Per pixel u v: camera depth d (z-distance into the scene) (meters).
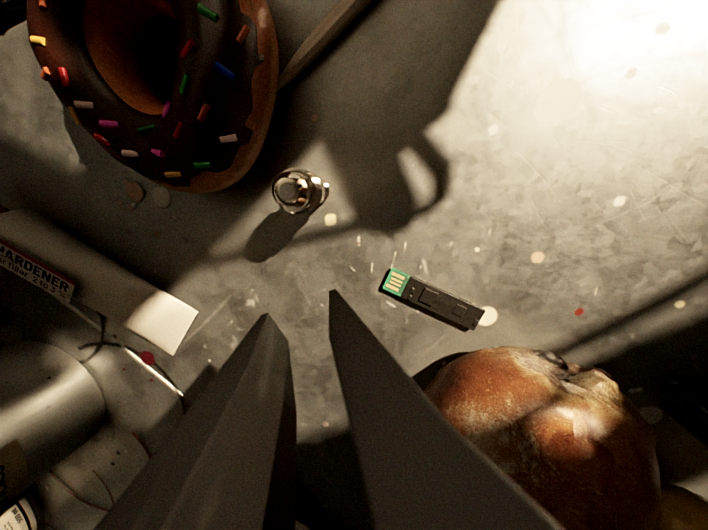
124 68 0.125
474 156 0.132
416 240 0.146
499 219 0.137
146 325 0.176
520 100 0.123
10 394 0.171
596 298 0.140
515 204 0.134
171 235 0.167
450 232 0.142
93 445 0.226
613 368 0.147
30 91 0.158
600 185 0.127
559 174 0.128
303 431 0.190
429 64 0.125
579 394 0.118
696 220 0.125
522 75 0.121
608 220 0.130
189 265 0.171
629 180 0.125
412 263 0.149
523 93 0.123
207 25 0.097
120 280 0.165
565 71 0.119
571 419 0.113
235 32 0.100
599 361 0.147
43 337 0.204
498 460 0.110
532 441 0.112
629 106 0.119
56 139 0.163
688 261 0.130
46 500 0.254
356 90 0.132
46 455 0.180
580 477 0.106
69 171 0.167
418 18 0.122
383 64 0.128
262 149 0.146
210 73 0.099
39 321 0.201
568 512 0.105
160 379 0.199
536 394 0.117
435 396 0.138
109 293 0.164
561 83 0.119
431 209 0.141
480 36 0.120
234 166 0.124
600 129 0.122
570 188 0.129
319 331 0.168
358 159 0.140
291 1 0.127
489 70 0.122
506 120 0.126
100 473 0.233
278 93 0.138
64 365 0.196
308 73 0.134
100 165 0.163
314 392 0.181
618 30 0.113
